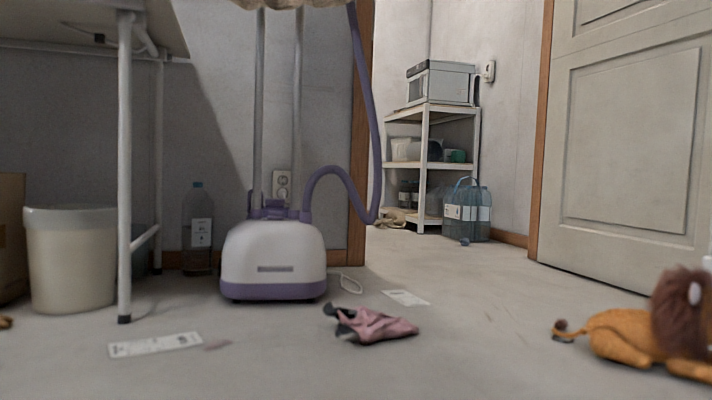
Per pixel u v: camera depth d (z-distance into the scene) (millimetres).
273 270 1230
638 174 1518
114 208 1164
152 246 1599
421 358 926
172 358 880
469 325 1141
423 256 2062
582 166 1760
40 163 1490
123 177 1028
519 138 2474
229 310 1185
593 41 1713
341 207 1767
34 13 1137
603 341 935
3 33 1332
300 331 1053
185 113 1593
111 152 1542
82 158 1520
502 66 2642
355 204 1344
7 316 1001
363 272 1690
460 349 982
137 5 997
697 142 1334
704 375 846
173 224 1611
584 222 1754
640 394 806
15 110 1460
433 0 3571
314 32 1687
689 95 1353
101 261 1145
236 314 1155
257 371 838
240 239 1232
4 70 1444
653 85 1470
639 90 1520
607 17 1664
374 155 1369
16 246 1199
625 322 942
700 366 856
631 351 910
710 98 1291
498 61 2683
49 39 1379
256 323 1095
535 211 2079
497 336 1070
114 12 1106
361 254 1792
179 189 1607
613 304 1386
